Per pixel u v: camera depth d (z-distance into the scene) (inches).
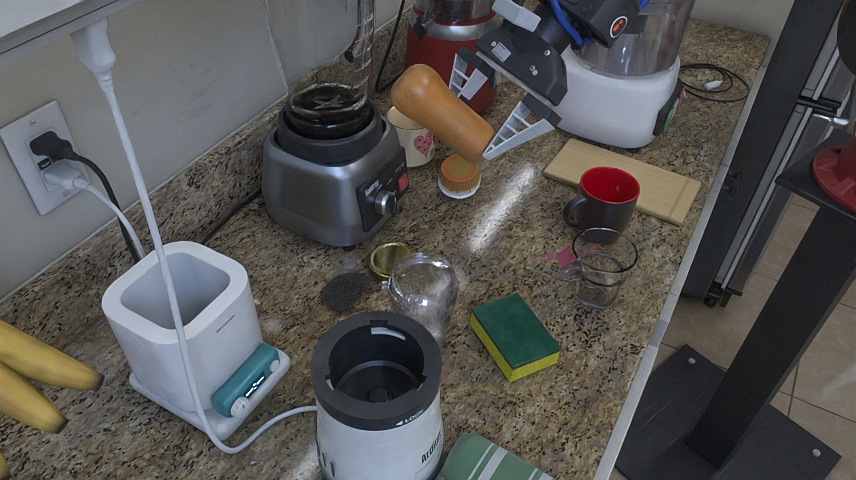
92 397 30.06
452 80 29.69
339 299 34.30
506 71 28.41
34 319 29.82
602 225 37.00
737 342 78.74
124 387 30.48
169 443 28.50
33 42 14.28
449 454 27.08
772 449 68.04
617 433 31.87
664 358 76.82
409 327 25.35
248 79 37.92
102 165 31.07
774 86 62.10
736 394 59.78
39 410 21.97
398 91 27.25
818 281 48.56
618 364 32.05
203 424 25.72
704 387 73.42
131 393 30.26
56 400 29.90
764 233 71.83
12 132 26.33
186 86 33.94
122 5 15.90
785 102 62.47
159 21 30.97
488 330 31.72
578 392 30.84
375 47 47.43
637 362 32.16
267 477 27.49
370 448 23.84
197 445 28.46
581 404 30.37
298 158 34.69
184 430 28.96
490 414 29.89
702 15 59.79
